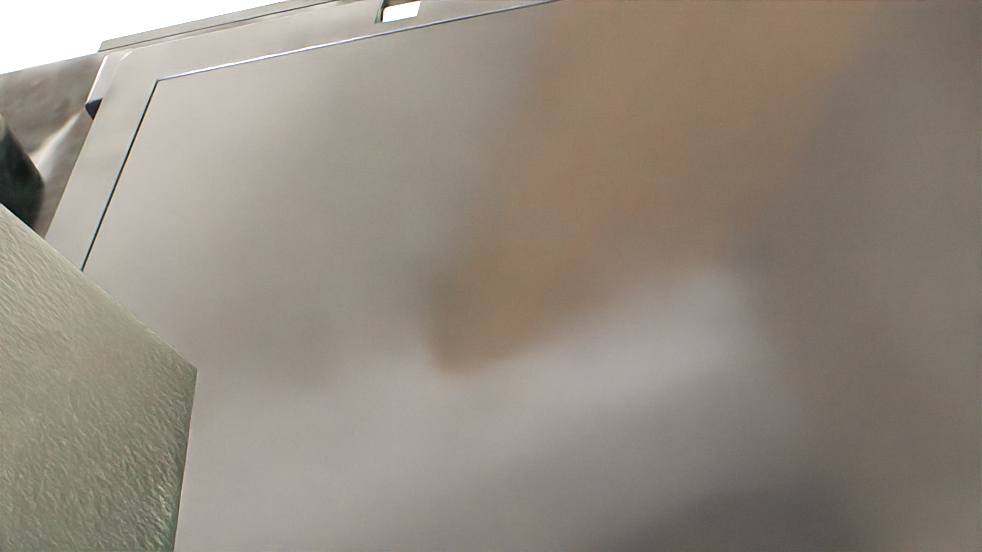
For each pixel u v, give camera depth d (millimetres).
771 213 88
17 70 121
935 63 91
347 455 87
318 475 87
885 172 87
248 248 98
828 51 94
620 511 80
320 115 104
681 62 97
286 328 94
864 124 89
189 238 101
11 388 72
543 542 80
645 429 82
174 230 101
